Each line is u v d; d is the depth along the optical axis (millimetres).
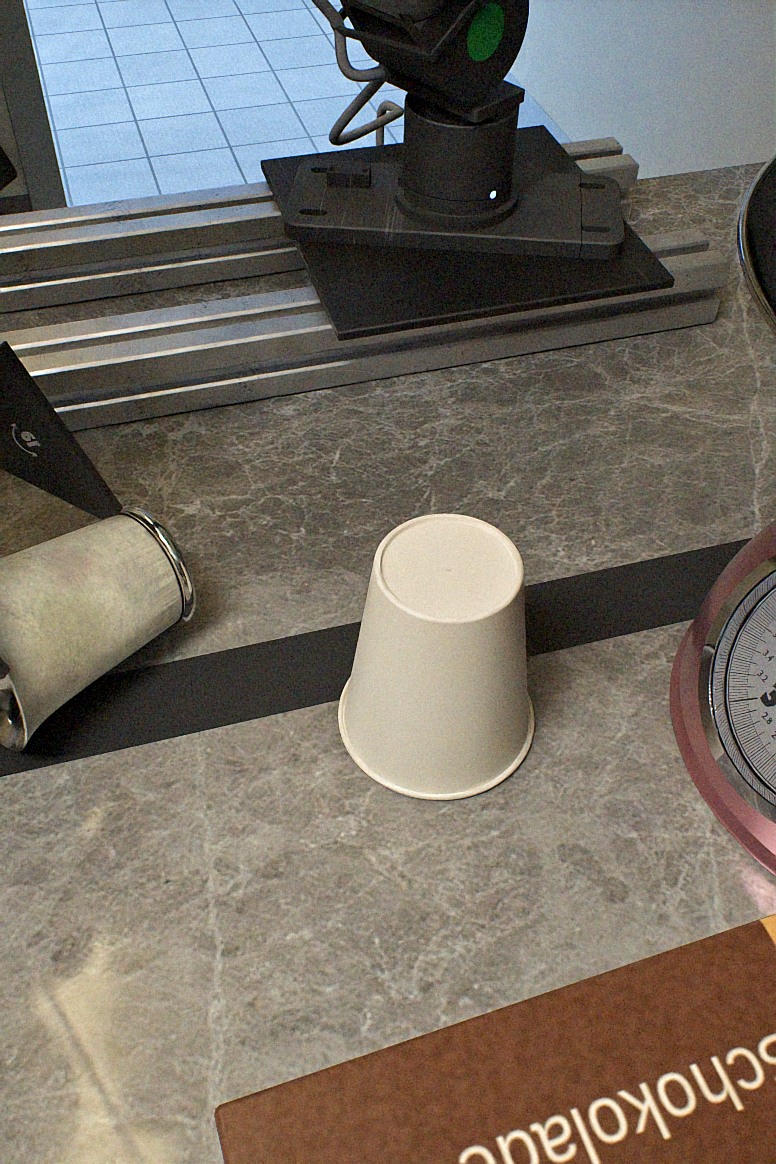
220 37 3109
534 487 541
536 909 392
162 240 628
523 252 598
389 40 515
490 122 575
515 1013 167
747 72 1484
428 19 491
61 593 409
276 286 658
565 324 608
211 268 650
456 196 586
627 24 1754
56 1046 357
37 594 404
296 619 481
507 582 377
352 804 419
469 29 512
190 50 3046
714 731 407
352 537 516
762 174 328
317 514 526
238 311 569
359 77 550
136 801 419
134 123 2743
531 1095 159
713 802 415
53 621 404
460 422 574
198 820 414
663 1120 157
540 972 376
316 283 578
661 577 502
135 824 412
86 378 542
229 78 2928
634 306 620
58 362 537
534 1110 158
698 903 394
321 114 2793
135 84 2894
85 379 542
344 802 420
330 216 604
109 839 408
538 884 398
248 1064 354
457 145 565
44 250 612
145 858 403
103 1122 342
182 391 564
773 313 278
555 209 613
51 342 550
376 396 588
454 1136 155
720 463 556
